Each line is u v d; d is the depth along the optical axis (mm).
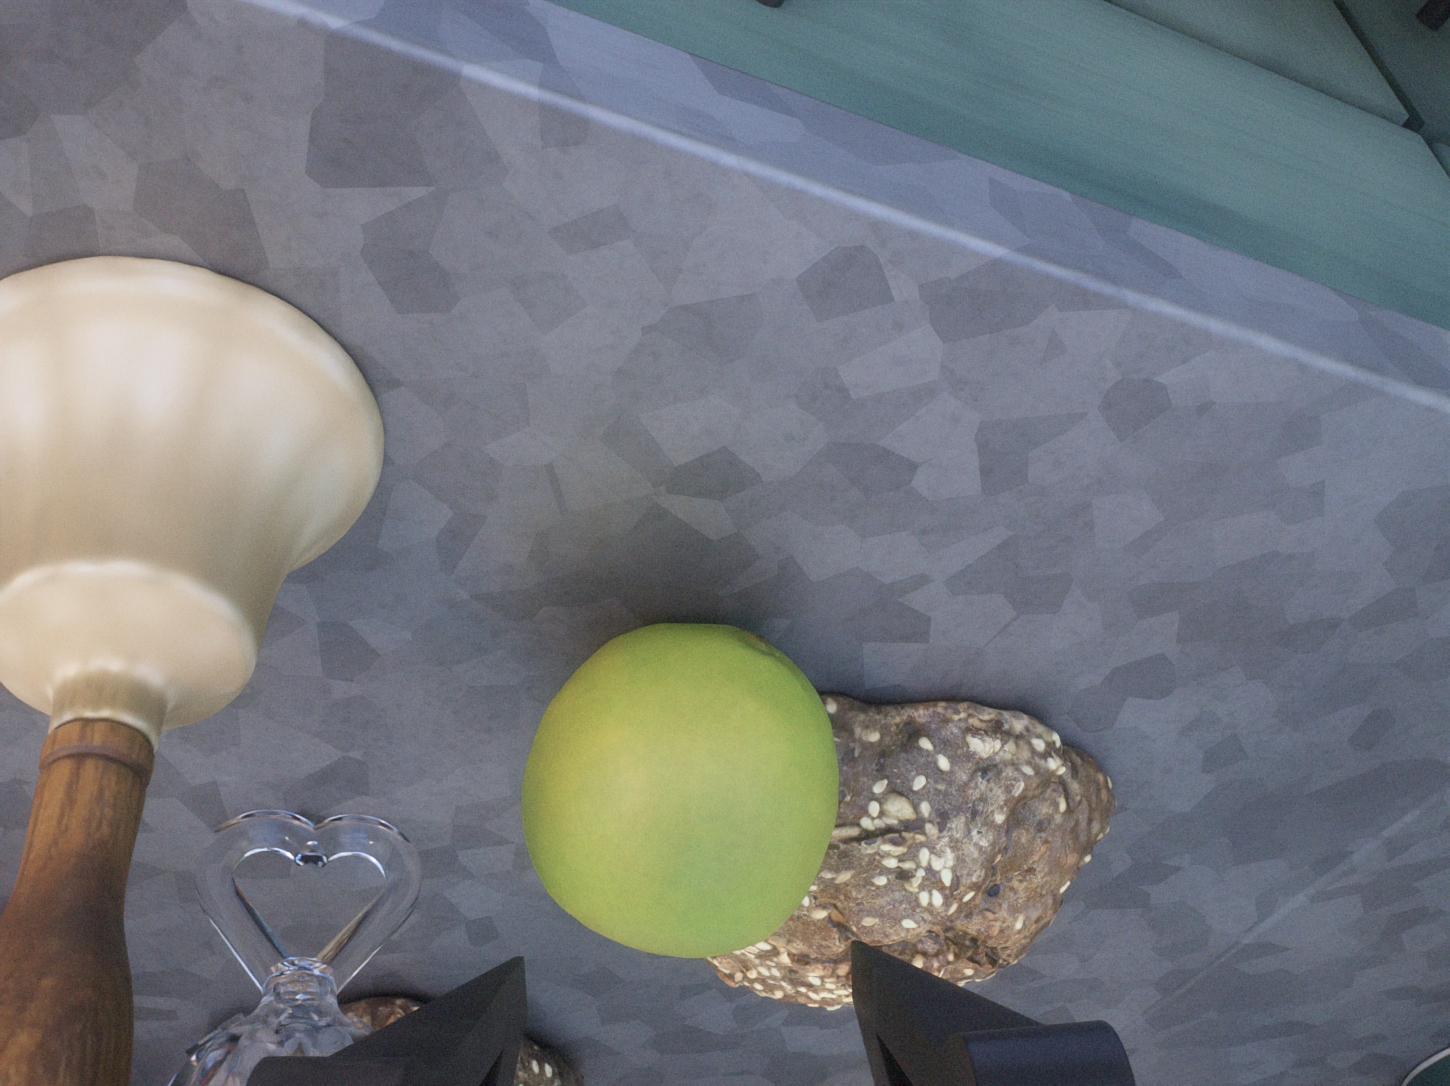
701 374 300
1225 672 388
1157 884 465
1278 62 484
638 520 329
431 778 391
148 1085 503
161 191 260
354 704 366
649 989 485
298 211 265
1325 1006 539
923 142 298
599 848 316
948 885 382
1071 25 428
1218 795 431
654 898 316
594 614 350
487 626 350
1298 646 383
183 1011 468
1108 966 502
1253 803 436
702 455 316
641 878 315
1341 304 332
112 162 255
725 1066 531
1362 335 327
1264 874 466
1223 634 377
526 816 334
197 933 436
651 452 315
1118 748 409
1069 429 320
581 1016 494
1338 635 381
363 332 286
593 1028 501
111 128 251
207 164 257
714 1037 514
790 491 327
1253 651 383
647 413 307
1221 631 376
